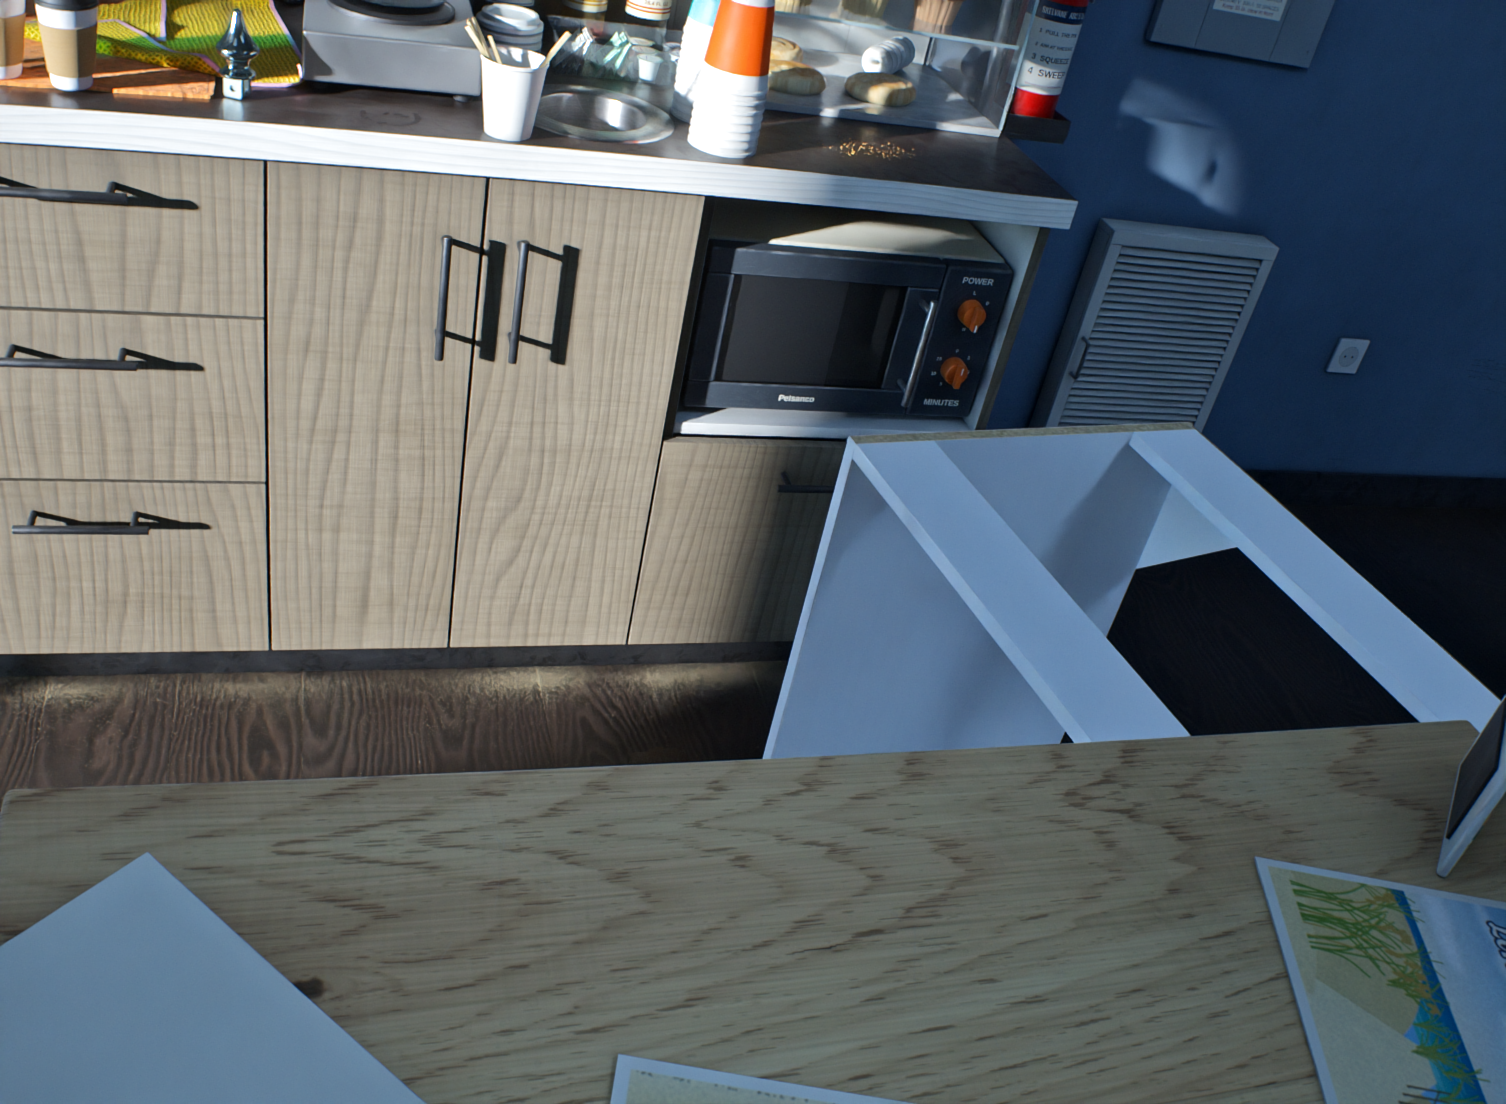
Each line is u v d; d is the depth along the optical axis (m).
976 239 2.004
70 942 0.328
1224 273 2.663
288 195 1.558
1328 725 2.472
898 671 1.540
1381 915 0.443
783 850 0.419
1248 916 0.433
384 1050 0.335
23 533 1.677
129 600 1.828
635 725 2.115
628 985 0.366
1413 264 2.844
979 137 1.976
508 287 1.702
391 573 1.916
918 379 2.002
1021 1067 0.368
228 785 0.395
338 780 0.406
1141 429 1.461
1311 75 2.501
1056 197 1.810
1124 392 2.777
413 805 0.404
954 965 0.394
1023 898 0.421
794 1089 0.348
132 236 1.537
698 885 0.400
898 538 1.410
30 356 1.588
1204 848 0.456
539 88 1.557
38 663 1.930
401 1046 0.337
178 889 0.345
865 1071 0.358
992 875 0.427
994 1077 0.364
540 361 1.777
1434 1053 0.397
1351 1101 0.377
